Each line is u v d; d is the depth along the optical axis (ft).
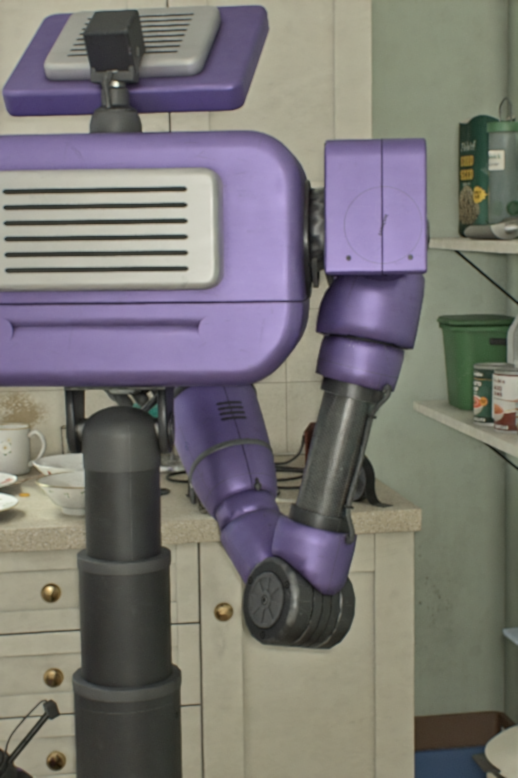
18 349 6.163
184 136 6.045
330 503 6.280
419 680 10.450
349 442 6.270
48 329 6.152
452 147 10.061
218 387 6.994
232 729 8.250
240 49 6.536
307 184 6.281
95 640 6.430
